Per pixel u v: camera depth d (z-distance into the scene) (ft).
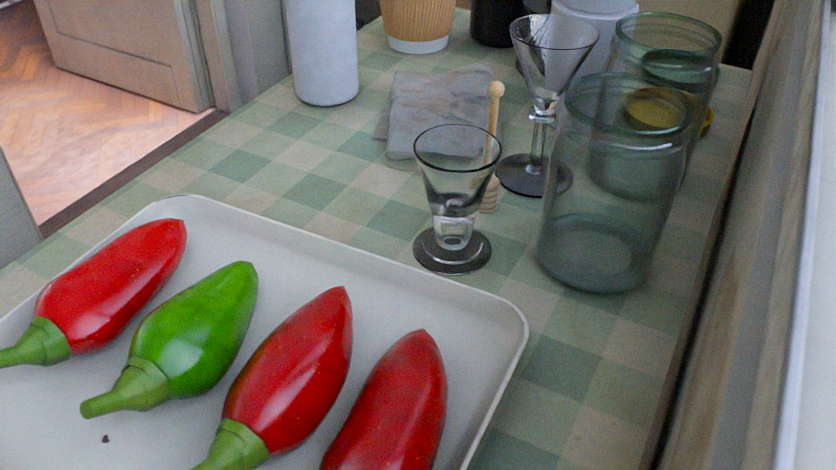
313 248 1.533
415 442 1.051
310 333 1.206
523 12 2.428
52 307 1.237
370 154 1.929
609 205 1.745
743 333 0.787
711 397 0.830
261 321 1.405
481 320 1.397
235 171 1.859
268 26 7.316
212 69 7.417
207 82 7.611
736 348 0.769
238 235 1.612
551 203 1.750
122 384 1.109
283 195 1.771
